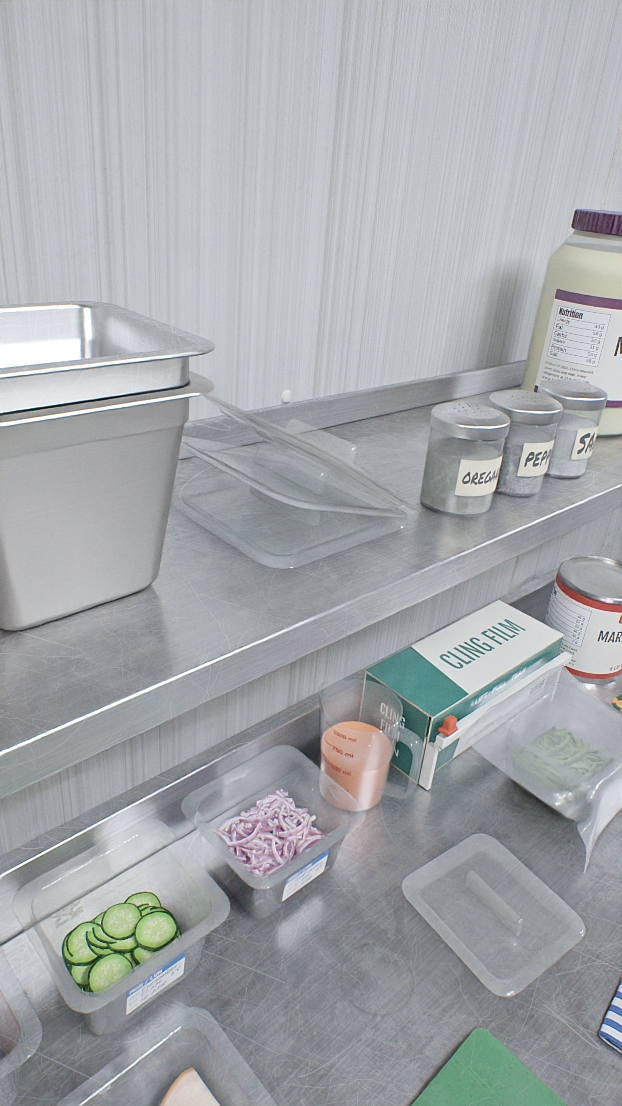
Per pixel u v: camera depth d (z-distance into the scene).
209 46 0.610
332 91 0.707
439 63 0.781
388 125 0.768
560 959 0.844
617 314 0.846
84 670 0.439
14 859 0.786
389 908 0.884
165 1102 0.660
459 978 0.814
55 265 0.597
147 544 0.493
